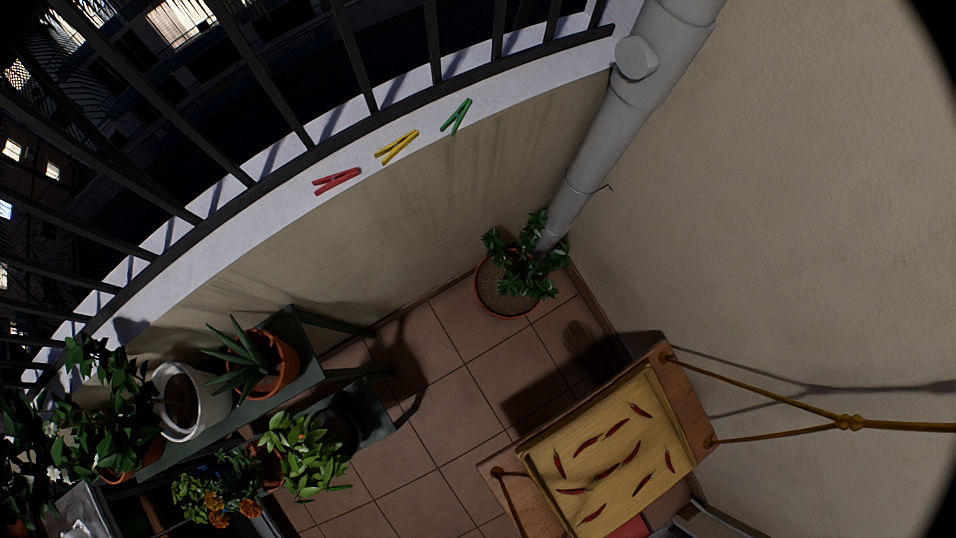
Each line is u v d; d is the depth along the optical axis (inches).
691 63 17.10
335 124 19.72
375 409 36.06
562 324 54.39
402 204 24.08
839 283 14.11
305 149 19.38
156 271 17.33
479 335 54.11
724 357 28.59
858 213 11.36
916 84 5.42
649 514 47.34
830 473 17.80
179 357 23.20
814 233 14.79
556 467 31.59
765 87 13.43
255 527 41.66
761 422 26.03
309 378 26.08
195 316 19.98
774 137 14.63
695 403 32.80
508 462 31.95
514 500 31.08
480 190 29.26
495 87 20.22
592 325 54.32
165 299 17.45
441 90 19.29
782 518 25.67
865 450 13.89
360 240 25.35
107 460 11.58
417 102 19.21
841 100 9.60
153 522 41.36
